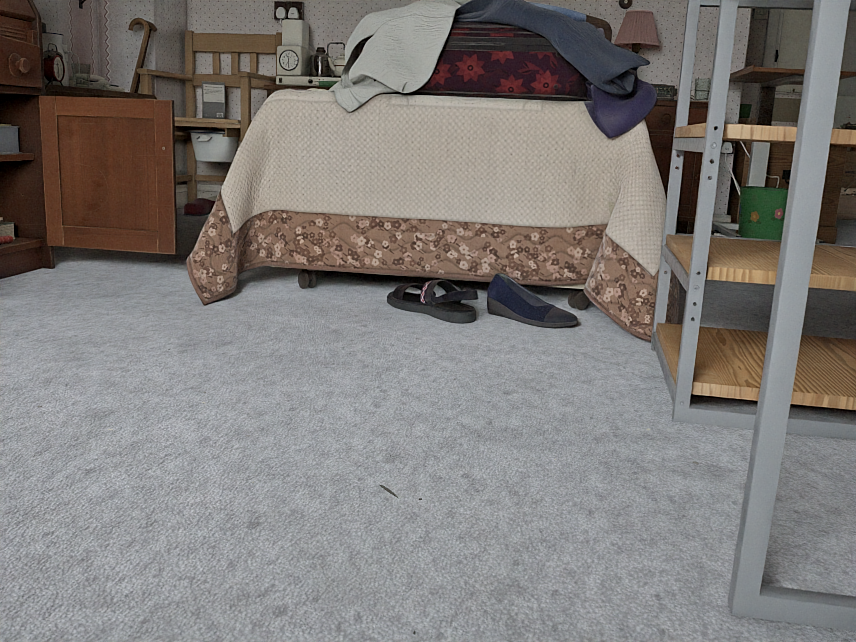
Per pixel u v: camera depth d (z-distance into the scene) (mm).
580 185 1952
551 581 807
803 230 672
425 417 1256
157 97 3796
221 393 1323
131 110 2162
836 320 2114
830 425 1239
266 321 1820
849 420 1252
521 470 1074
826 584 821
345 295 2141
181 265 2473
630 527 928
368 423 1220
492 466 1082
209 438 1132
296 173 2054
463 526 913
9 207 2299
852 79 11063
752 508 731
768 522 731
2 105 2234
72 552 817
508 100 1960
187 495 956
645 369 1576
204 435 1142
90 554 815
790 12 7660
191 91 4029
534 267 2008
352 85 2107
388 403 1313
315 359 1541
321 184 2049
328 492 983
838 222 5063
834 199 3796
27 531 853
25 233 2309
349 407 1285
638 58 1854
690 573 833
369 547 857
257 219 2105
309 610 740
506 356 1624
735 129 1194
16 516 884
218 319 1818
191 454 1075
